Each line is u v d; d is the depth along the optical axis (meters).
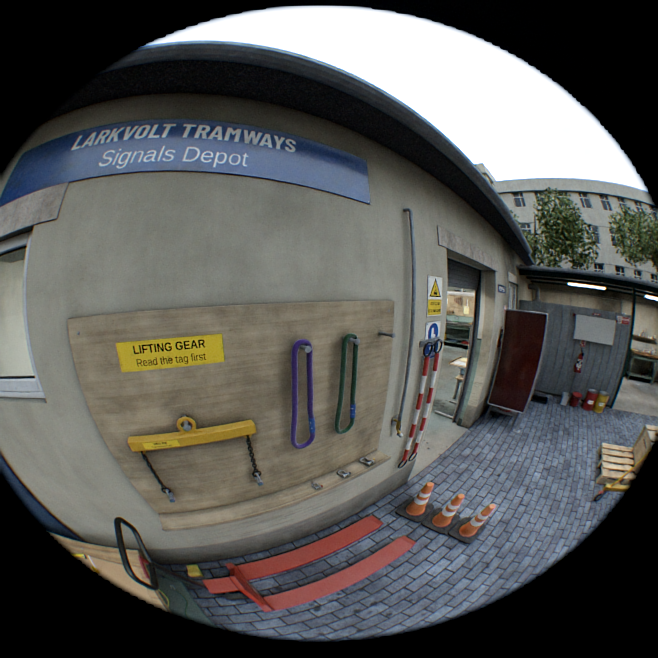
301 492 0.887
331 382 0.956
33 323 0.307
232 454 0.743
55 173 0.210
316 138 0.758
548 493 0.829
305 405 0.900
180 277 0.608
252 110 0.568
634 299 1.064
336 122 0.779
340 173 0.849
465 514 1.094
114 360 0.498
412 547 0.877
